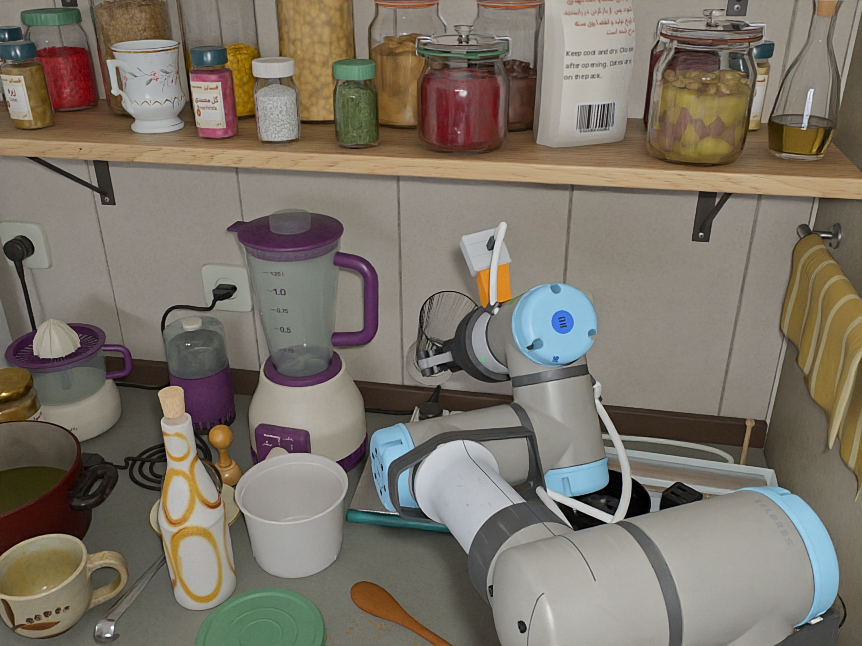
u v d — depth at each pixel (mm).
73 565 976
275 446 1129
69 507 1031
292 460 1081
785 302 979
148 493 1167
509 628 394
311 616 947
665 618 387
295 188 1227
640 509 1060
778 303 1161
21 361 1241
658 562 397
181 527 912
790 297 966
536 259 1203
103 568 1033
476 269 708
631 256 1172
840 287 832
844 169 859
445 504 523
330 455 1156
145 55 973
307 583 1007
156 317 1386
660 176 865
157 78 993
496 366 703
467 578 1013
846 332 779
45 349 1233
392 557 1047
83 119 1095
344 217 1233
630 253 1171
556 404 612
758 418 1250
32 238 1349
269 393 1141
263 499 1075
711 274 1161
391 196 1203
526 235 1189
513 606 391
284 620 942
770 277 1146
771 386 1221
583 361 627
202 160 962
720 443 1262
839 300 818
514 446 596
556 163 887
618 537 409
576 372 619
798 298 946
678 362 1233
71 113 1128
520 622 383
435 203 1194
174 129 1032
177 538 919
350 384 1186
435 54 874
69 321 1427
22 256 1337
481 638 929
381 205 1213
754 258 1139
